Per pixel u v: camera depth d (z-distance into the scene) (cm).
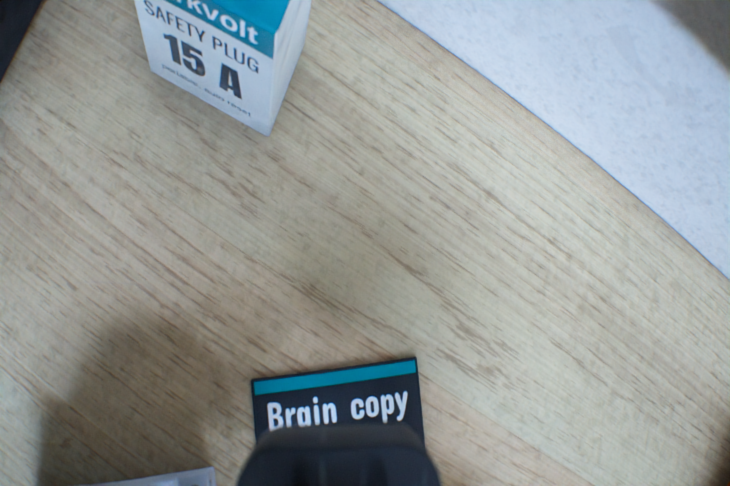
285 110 34.3
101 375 30.2
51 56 32.3
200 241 32.3
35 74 31.9
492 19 32.8
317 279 33.1
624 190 37.5
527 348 34.6
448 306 34.2
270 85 28.6
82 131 32.0
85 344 30.3
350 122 34.8
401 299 33.7
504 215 35.6
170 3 26.1
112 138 32.2
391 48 36.1
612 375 35.3
